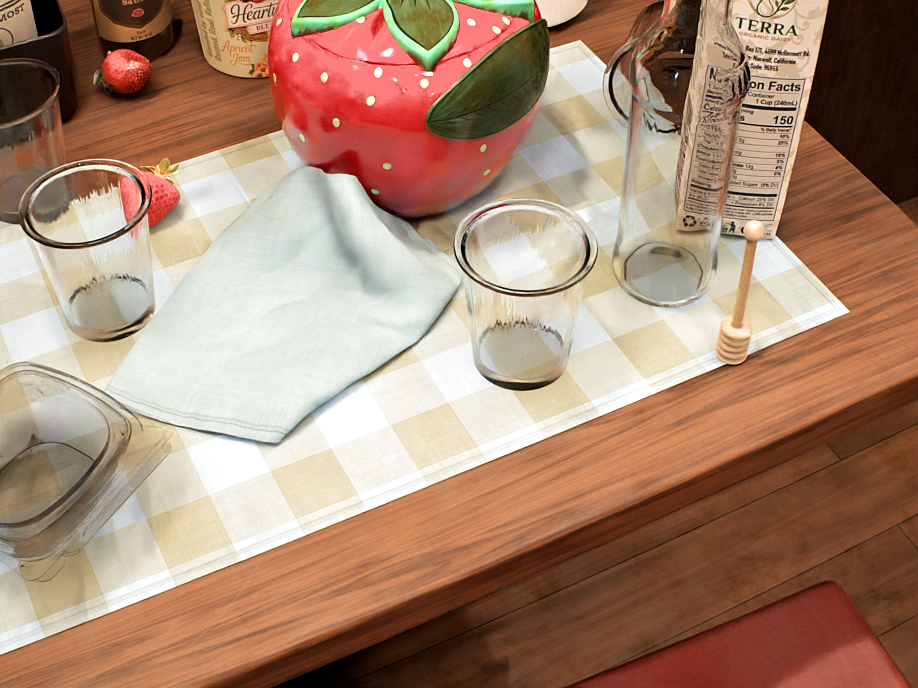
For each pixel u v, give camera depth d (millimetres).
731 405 850
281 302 897
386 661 1584
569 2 1115
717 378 865
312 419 841
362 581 762
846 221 968
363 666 1580
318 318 878
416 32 848
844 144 1968
